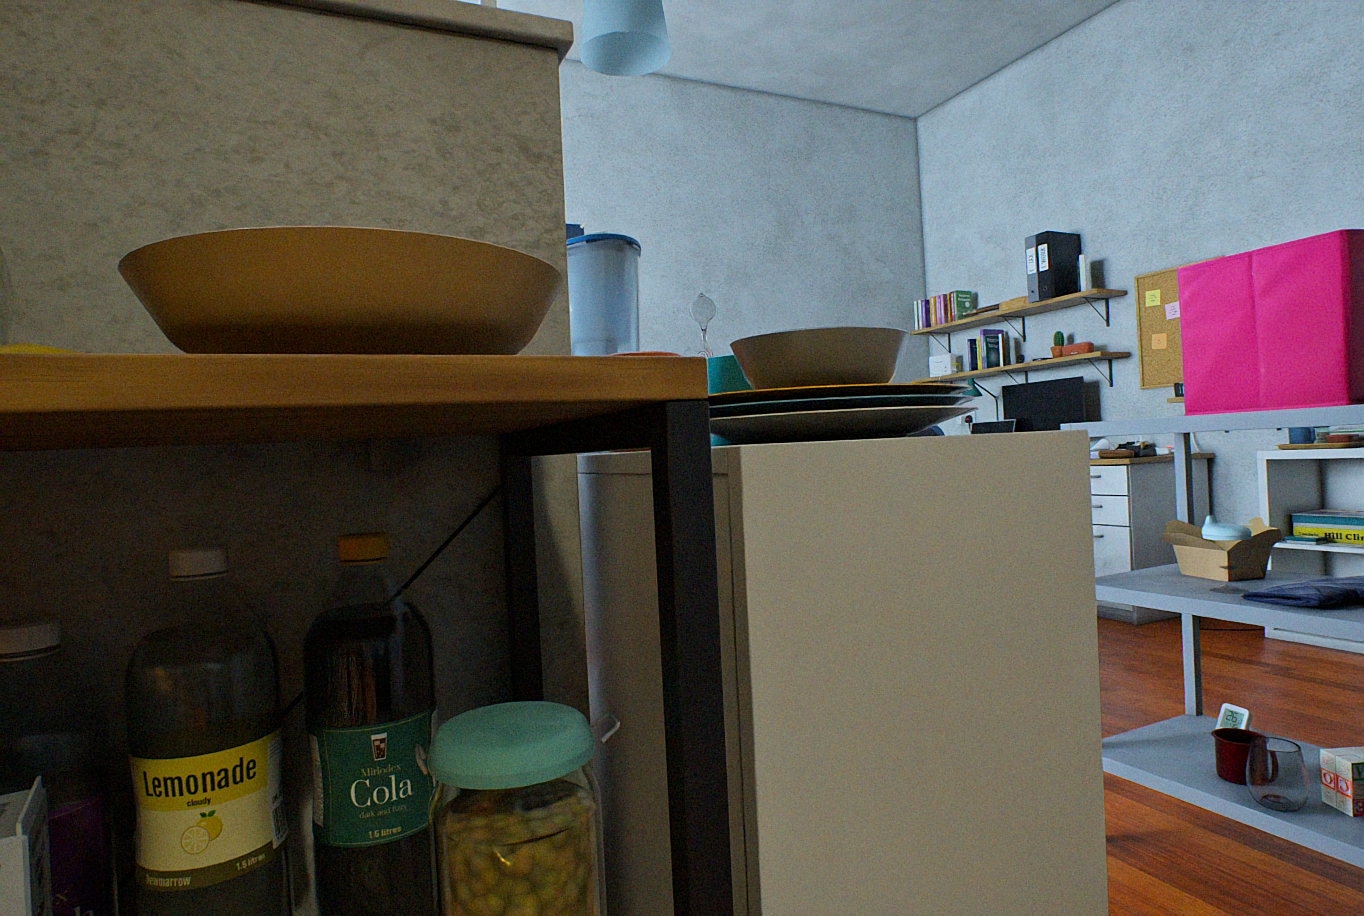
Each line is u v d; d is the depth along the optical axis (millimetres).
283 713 586
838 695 506
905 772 527
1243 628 3295
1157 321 3899
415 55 656
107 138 565
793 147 4961
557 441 518
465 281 411
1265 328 1333
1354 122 3128
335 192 628
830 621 504
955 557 549
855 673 511
